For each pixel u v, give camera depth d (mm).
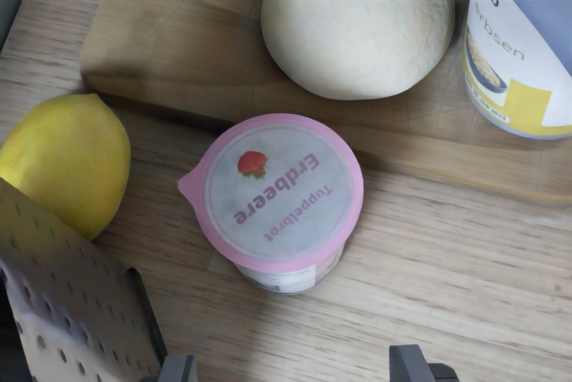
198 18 512
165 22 513
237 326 473
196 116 496
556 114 449
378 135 482
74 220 450
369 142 481
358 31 446
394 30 448
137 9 517
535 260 473
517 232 478
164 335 475
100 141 460
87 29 536
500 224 480
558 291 467
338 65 454
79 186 448
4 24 540
